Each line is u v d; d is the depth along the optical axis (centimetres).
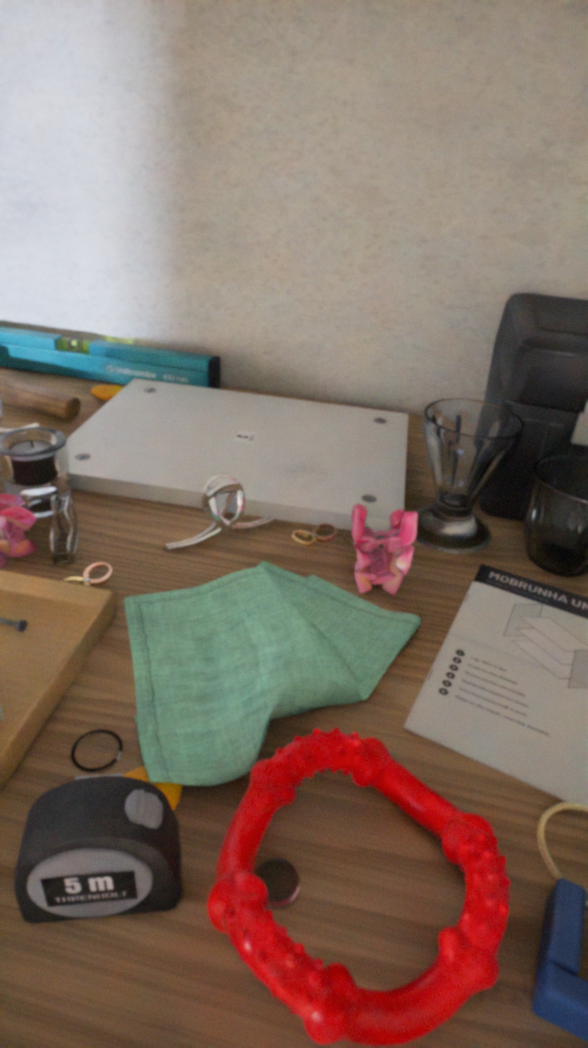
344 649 46.6
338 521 60.3
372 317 82.7
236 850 31.7
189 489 61.3
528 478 61.2
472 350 82.1
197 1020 27.4
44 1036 26.6
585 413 56.0
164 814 29.8
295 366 88.3
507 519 64.4
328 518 60.3
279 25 69.1
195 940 30.0
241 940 26.8
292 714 39.2
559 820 36.6
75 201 83.3
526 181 71.5
